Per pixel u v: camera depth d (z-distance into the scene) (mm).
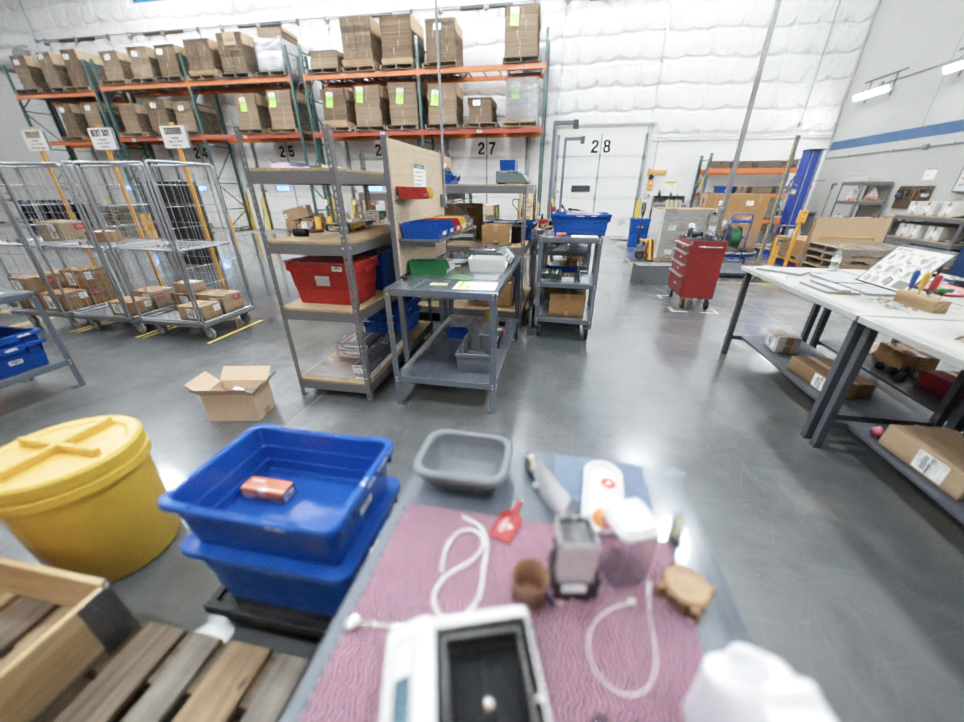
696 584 847
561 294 3907
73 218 4468
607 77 10903
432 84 10701
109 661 1204
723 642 778
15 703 987
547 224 4358
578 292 3983
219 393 2460
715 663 589
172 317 4082
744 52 10150
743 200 8677
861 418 2314
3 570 1266
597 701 687
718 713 553
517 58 9994
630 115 11224
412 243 2605
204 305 3947
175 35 12548
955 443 1859
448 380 2635
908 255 2544
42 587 1269
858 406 2420
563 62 10971
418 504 1116
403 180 2600
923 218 7096
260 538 1125
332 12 11455
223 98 13150
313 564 1139
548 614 828
